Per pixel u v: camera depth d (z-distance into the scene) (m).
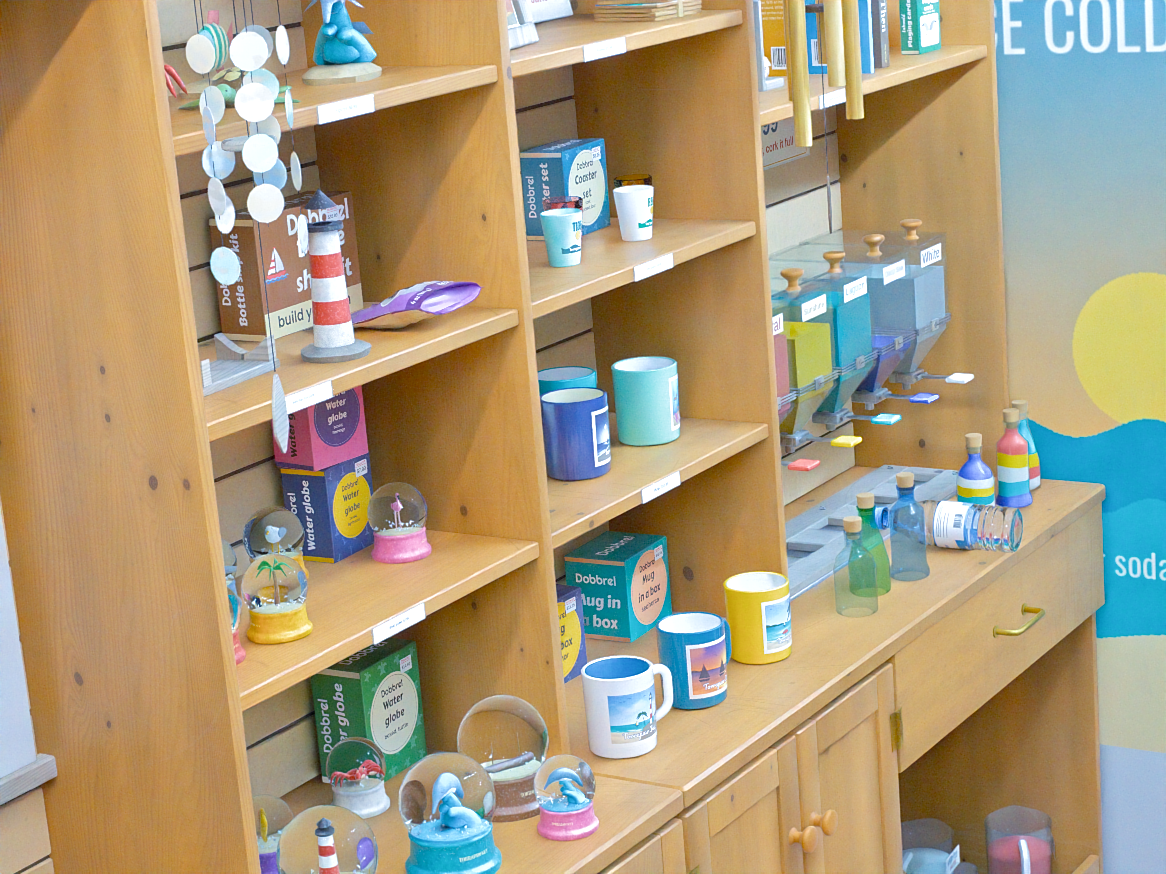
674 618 2.976
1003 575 3.417
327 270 2.448
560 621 3.037
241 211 2.603
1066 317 3.711
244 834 2.314
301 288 2.621
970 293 3.745
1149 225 3.605
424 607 2.540
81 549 2.334
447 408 2.734
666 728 2.881
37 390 2.313
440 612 2.813
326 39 2.553
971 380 3.780
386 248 2.724
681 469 2.963
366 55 2.572
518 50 2.717
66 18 2.176
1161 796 3.826
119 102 2.167
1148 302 3.635
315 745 2.811
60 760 2.425
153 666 2.322
